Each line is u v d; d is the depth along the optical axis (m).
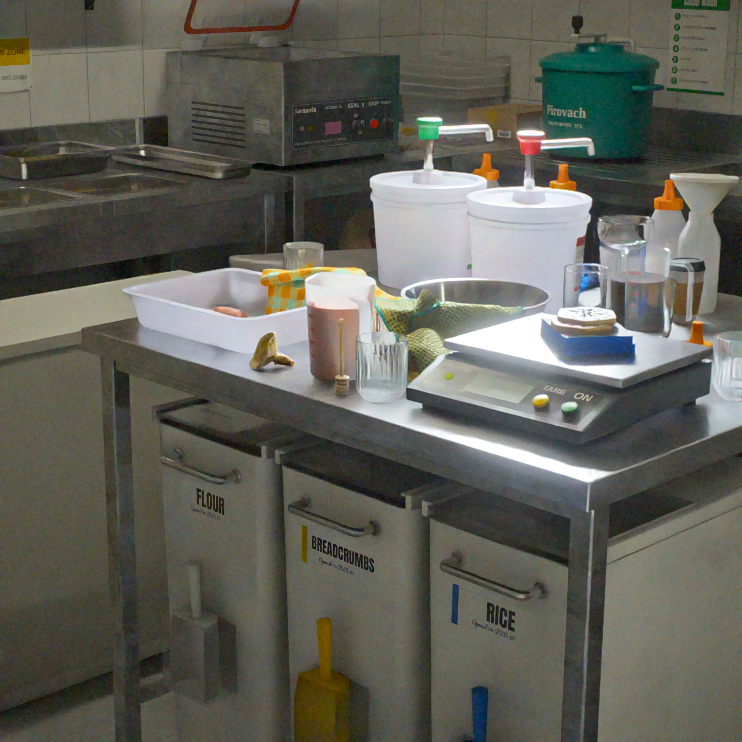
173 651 2.673
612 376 2.041
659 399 2.107
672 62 4.897
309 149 4.397
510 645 2.161
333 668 2.455
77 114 4.569
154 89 4.745
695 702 2.317
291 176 4.280
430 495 2.279
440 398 2.135
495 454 1.991
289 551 2.475
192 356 2.438
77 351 3.179
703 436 2.067
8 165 4.161
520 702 2.173
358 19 5.281
